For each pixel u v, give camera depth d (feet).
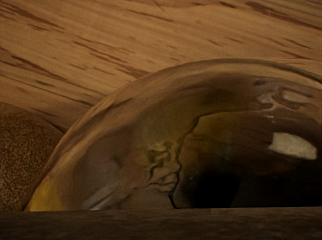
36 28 0.932
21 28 0.936
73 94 0.929
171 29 0.901
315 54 0.871
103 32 0.917
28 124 0.833
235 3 0.885
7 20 0.938
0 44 0.942
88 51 0.922
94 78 0.922
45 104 0.936
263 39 0.881
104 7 0.914
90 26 0.919
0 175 0.790
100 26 0.917
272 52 0.880
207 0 0.891
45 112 0.937
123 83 0.916
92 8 0.917
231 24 0.887
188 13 0.896
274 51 0.880
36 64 0.935
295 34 0.874
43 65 0.933
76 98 0.928
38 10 0.930
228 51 0.890
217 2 0.889
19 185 0.793
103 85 0.921
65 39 0.926
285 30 0.876
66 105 0.931
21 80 0.940
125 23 0.911
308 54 0.873
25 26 0.935
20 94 0.941
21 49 0.937
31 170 0.800
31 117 0.853
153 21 0.904
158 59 0.906
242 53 0.887
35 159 0.806
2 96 0.946
